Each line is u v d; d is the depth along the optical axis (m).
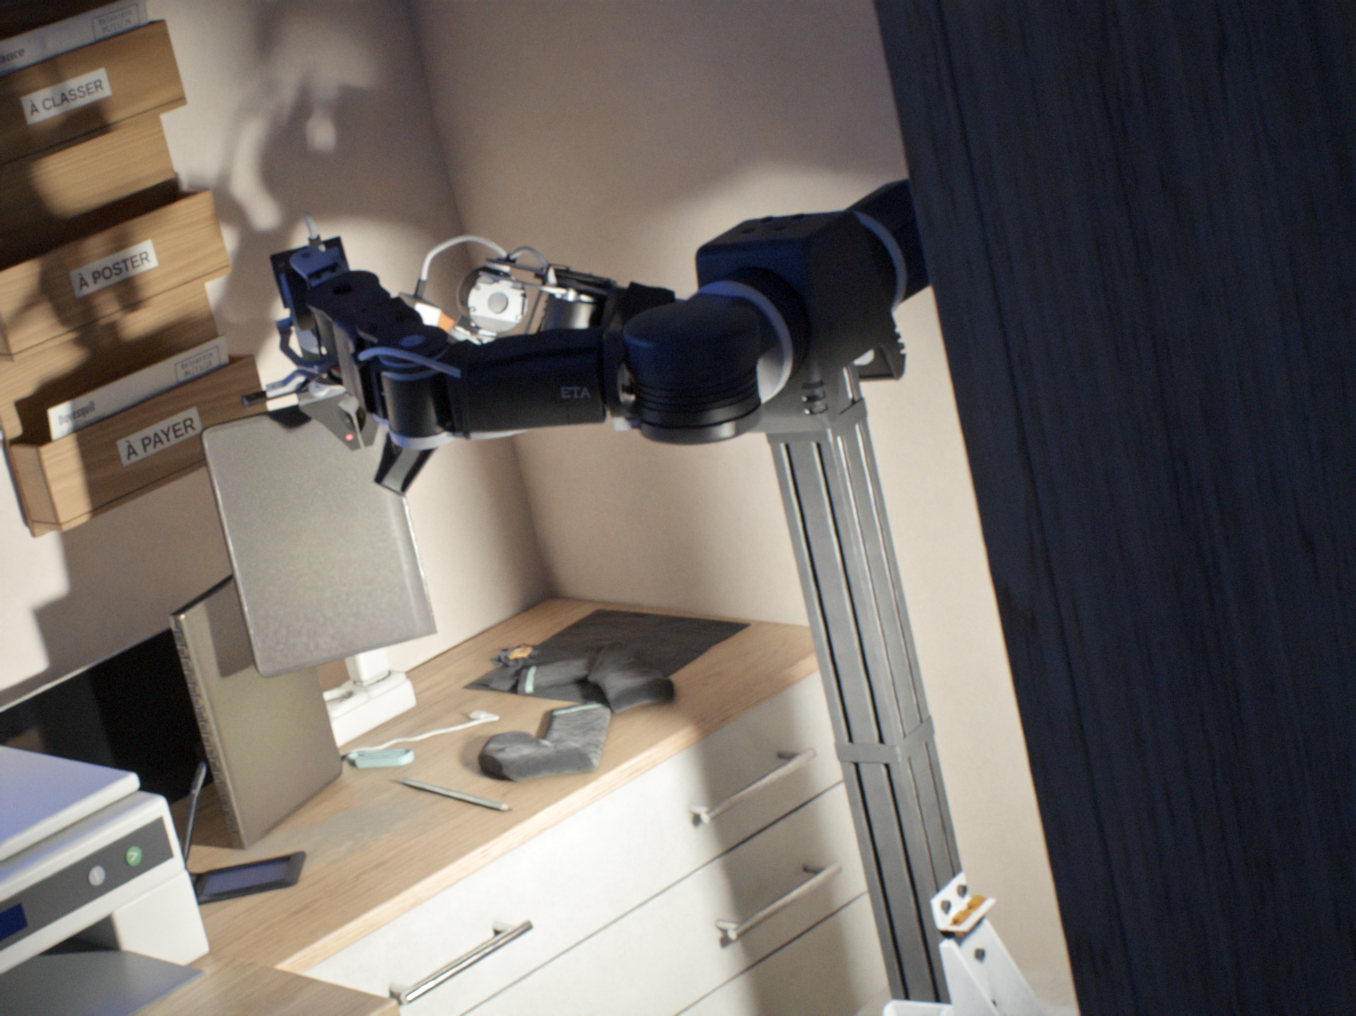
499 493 3.612
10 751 2.989
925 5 0.766
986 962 2.900
